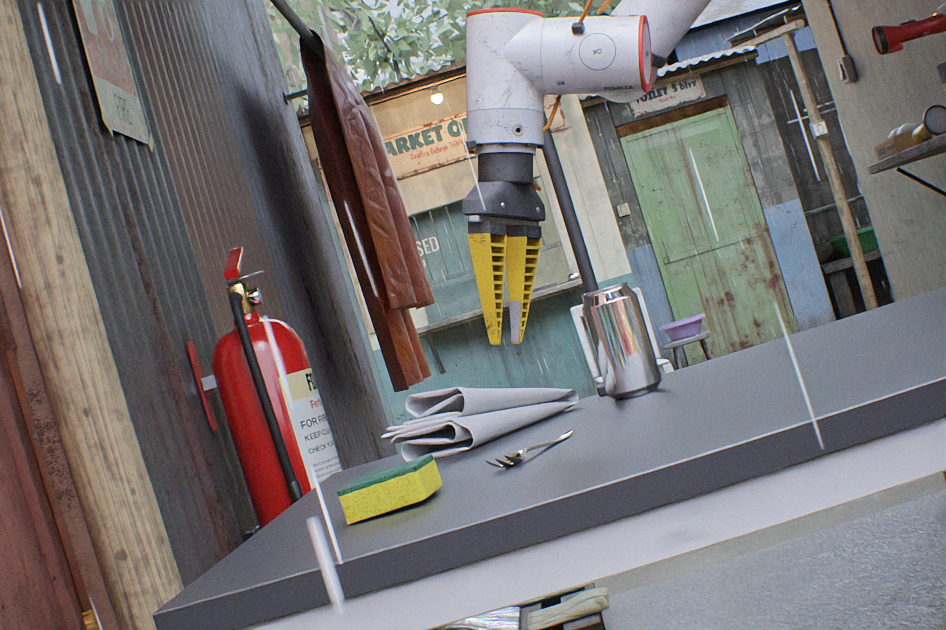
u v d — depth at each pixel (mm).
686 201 10906
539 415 1934
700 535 1135
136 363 2175
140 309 2314
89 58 2396
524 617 4389
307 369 2500
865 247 11897
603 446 1397
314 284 4307
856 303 12437
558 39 1650
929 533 4426
